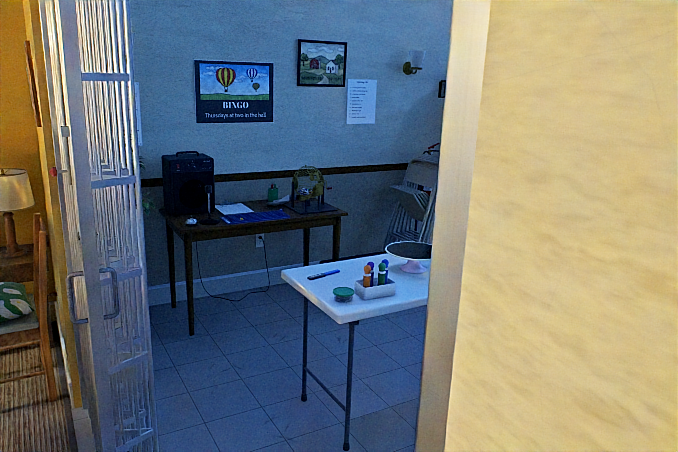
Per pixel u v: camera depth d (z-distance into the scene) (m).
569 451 0.099
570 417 0.098
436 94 4.859
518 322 0.107
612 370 0.090
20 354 3.305
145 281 1.888
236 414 2.808
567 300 0.096
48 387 2.824
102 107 1.911
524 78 0.099
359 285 2.436
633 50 0.081
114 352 1.955
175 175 3.572
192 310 3.574
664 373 0.082
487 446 0.118
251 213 3.752
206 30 3.754
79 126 1.558
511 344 0.109
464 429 0.124
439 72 4.814
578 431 0.097
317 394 3.008
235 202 4.114
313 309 4.084
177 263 4.080
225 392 2.996
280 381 3.121
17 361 3.227
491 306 0.113
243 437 2.633
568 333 0.097
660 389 0.083
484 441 0.119
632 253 0.085
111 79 1.656
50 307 3.703
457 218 0.163
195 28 3.715
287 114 4.208
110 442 1.851
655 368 0.083
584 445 0.096
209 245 4.168
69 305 1.692
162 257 4.011
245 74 3.962
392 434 2.694
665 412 0.083
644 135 0.081
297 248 4.559
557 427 0.101
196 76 3.796
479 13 0.147
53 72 2.231
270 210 3.915
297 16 4.047
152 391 2.007
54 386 2.838
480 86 0.149
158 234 3.953
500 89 0.104
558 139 0.094
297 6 4.027
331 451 2.557
